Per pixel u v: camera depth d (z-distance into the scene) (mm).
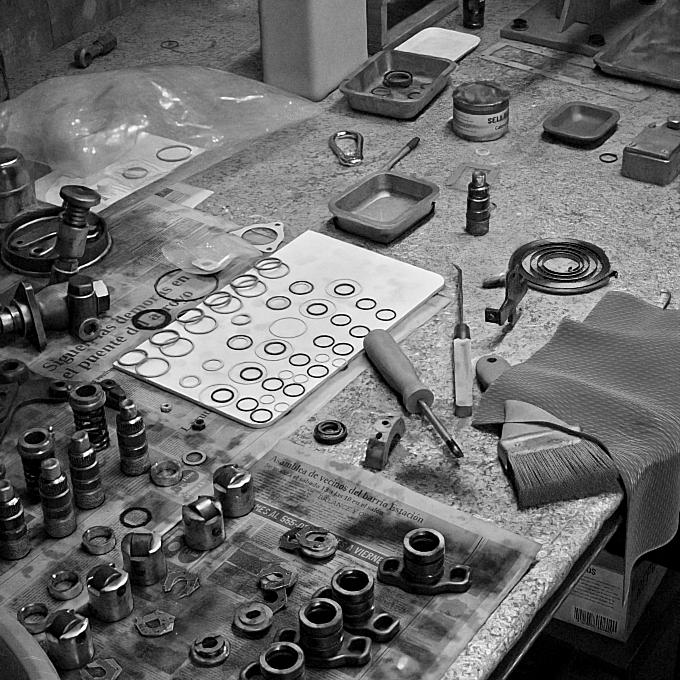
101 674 1086
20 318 1425
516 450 1260
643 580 2063
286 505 1236
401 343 1428
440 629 1113
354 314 1462
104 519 1228
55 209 1624
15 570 1181
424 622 1120
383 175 1654
